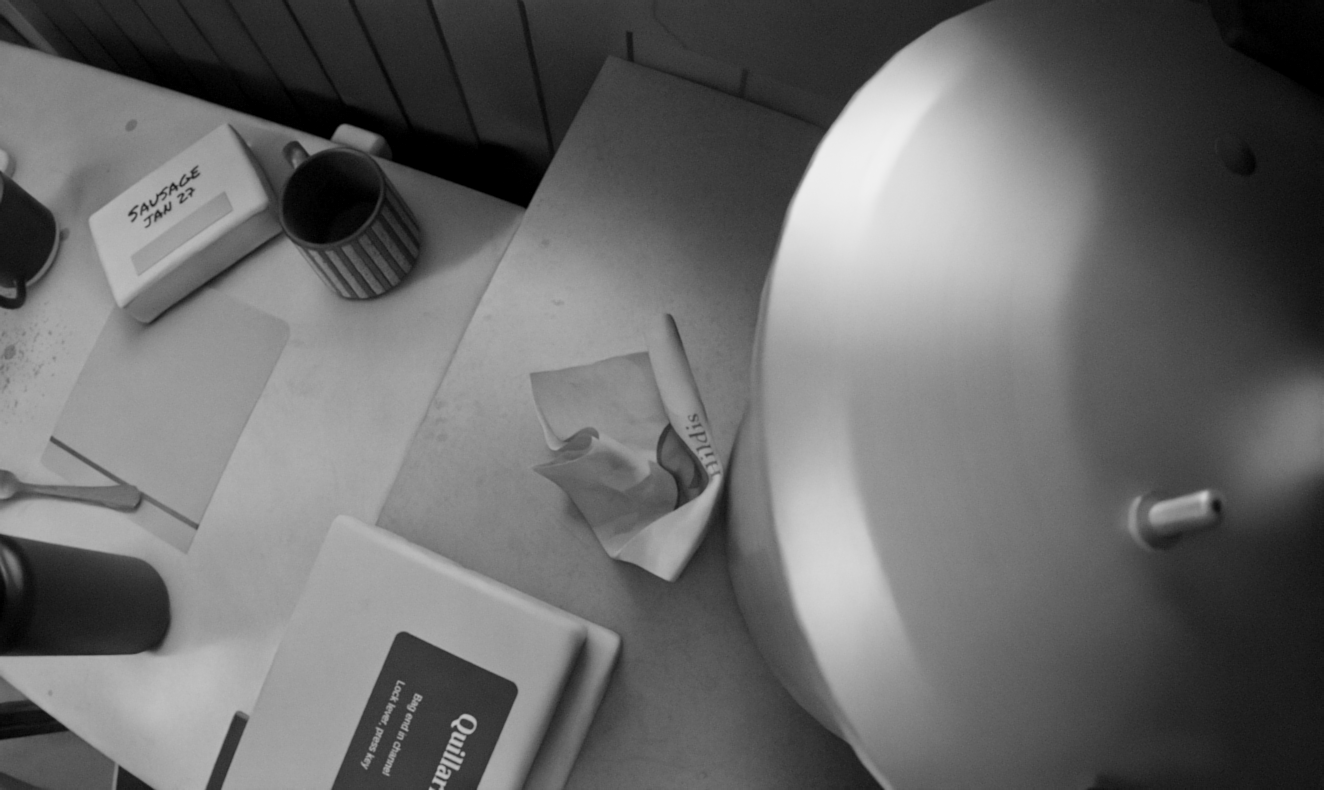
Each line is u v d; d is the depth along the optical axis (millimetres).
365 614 410
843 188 239
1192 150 220
